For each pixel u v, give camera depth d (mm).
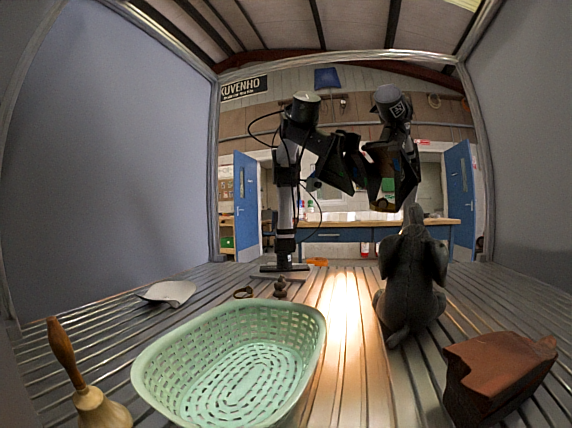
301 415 180
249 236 3982
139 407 156
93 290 436
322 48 3794
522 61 232
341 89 3784
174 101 764
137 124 599
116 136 523
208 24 3254
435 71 3077
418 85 3257
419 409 149
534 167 340
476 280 485
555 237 249
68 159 371
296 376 256
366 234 1603
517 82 306
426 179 5757
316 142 416
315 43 3680
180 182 842
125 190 577
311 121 411
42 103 254
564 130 162
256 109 4369
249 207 4010
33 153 264
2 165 180
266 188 7422
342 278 725
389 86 320
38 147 275
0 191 181
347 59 822
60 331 107
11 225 214
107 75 434
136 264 609
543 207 311
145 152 651
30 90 205
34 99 226
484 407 68
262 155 4353
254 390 226
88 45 323
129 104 550
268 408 192
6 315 146
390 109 319
